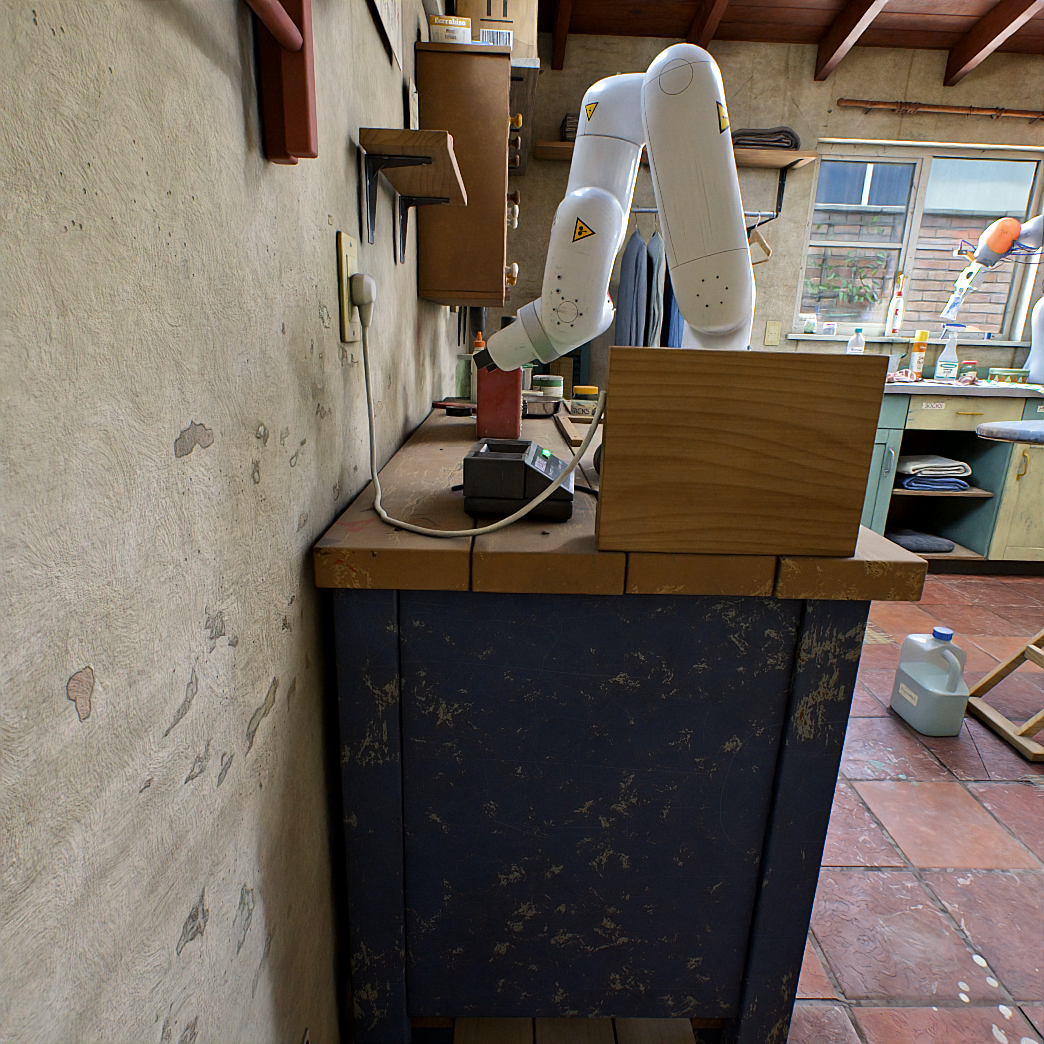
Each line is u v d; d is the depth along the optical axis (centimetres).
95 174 30.3
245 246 47.9
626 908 79.1
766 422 60.7
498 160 133.2
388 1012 81.6
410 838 75.8
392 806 73.3
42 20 26.7
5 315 25.1
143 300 34.6
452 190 102.1
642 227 327.0
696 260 66.7
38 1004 27.8
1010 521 312.3
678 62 63.3
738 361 59.2
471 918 79.1
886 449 301.6
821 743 72.2
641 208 295.9
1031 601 294.4
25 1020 27.1
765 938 79.5
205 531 42.5
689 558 64.0
